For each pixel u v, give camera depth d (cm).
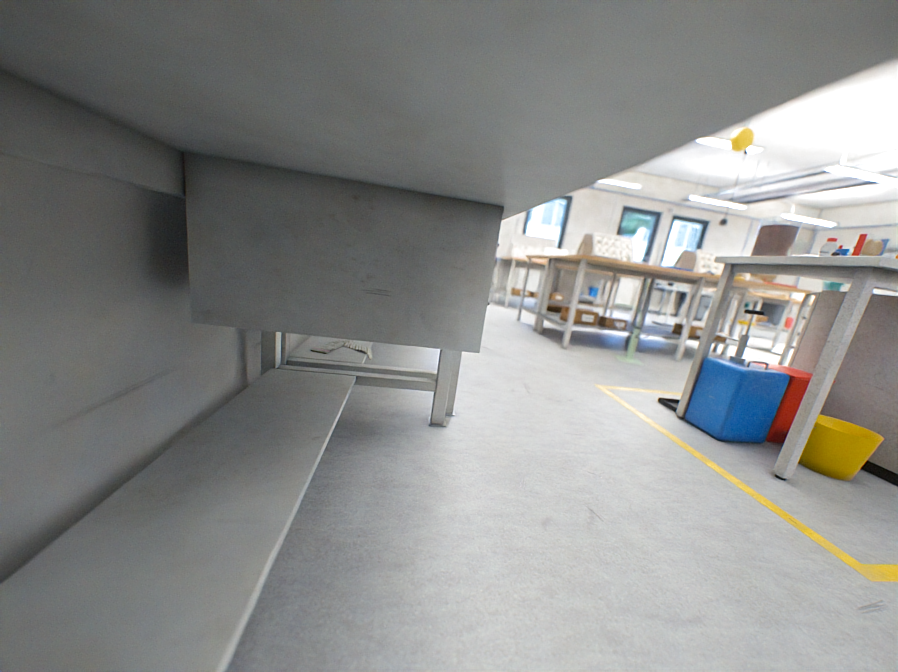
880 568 89.6
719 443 153.4
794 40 16.3
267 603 59.5
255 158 59.1
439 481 98.9
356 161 51.1
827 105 479.8
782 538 95.8
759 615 70.9
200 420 94.7
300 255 68.5
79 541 47.2
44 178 48.7
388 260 70.7
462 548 76.8
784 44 16.6
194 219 64.6
